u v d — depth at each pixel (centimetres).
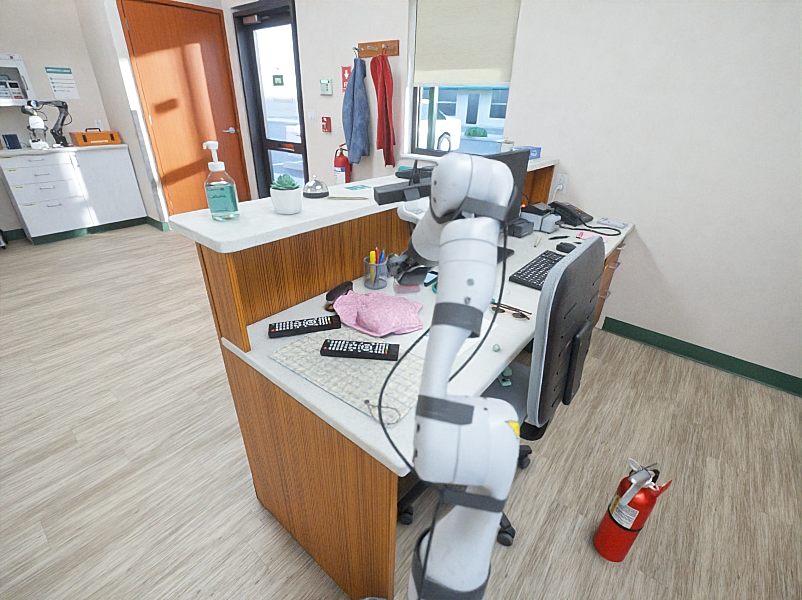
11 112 349.4
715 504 141.2
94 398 182.5
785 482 150.1
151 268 323.3
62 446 156.7
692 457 160.6
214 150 88.7
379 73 281.1
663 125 195.5
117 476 145.2
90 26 351.9
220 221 93.9
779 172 173.9
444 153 293.2
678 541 128.6
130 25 335.7
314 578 116.2
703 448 165.1
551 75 220.3
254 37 390.6
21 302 264.5
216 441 162.0
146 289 287.8
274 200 99.1
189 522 130.4
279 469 110.8
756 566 121.4
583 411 184.1
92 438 161.0
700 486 148.1
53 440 159.2
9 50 335.7
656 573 119.4
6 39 332.2
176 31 364.0
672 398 193.9
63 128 381.8
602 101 208.9
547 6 209.3
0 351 213.2
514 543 127.2
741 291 198.7
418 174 68.5
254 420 109.6
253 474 130.7
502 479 37.1
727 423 178.8
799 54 157.3
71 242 375.7
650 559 123.2
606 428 174.6
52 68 361.2
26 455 152.0
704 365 220.0
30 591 109.6
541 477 150.5
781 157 171.8
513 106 240.0
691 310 216.6
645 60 190.8
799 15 153.4
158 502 136.4
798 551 125.8
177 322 246.8
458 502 38.5
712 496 144.2
